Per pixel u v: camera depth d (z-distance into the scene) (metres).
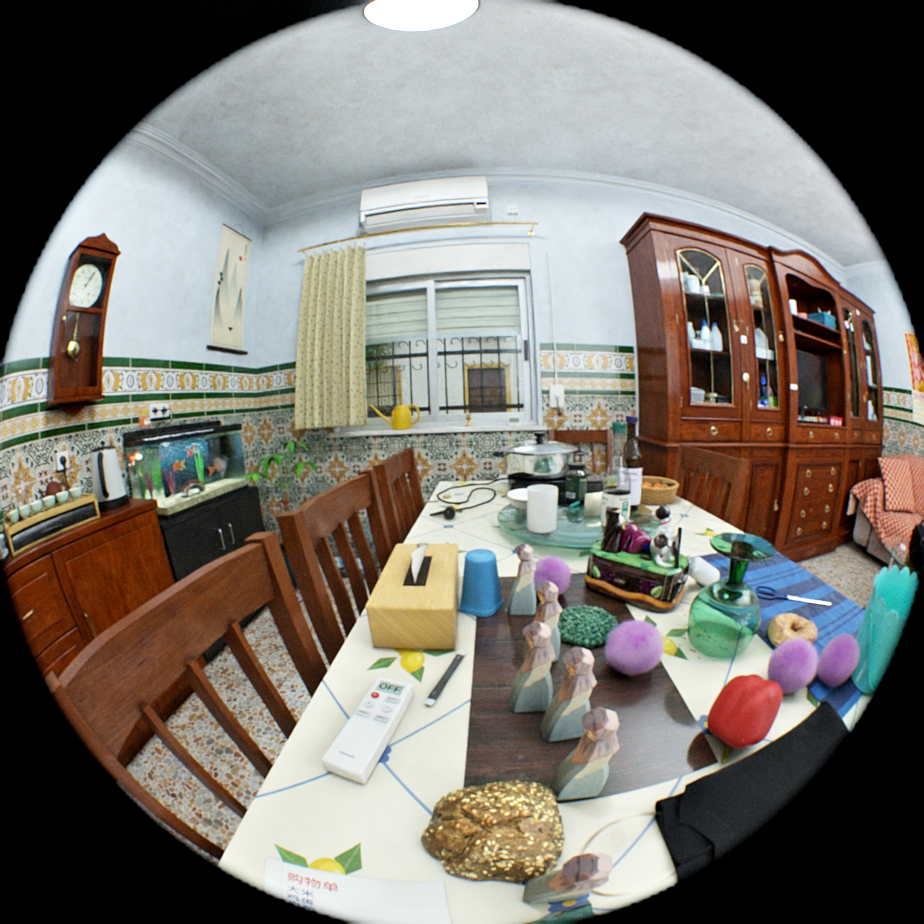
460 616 0.534
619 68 0.654
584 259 1.901
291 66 0.582
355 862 0.129
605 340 1.986
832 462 1.517
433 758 0.262
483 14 0.401
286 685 1.143
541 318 1.994
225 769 0.637
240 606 0.349
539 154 1.545
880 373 1.339
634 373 1.997
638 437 2.014
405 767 0.249
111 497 0.792
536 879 0.102
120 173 0.511
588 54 0.609
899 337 0.876
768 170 0.940
